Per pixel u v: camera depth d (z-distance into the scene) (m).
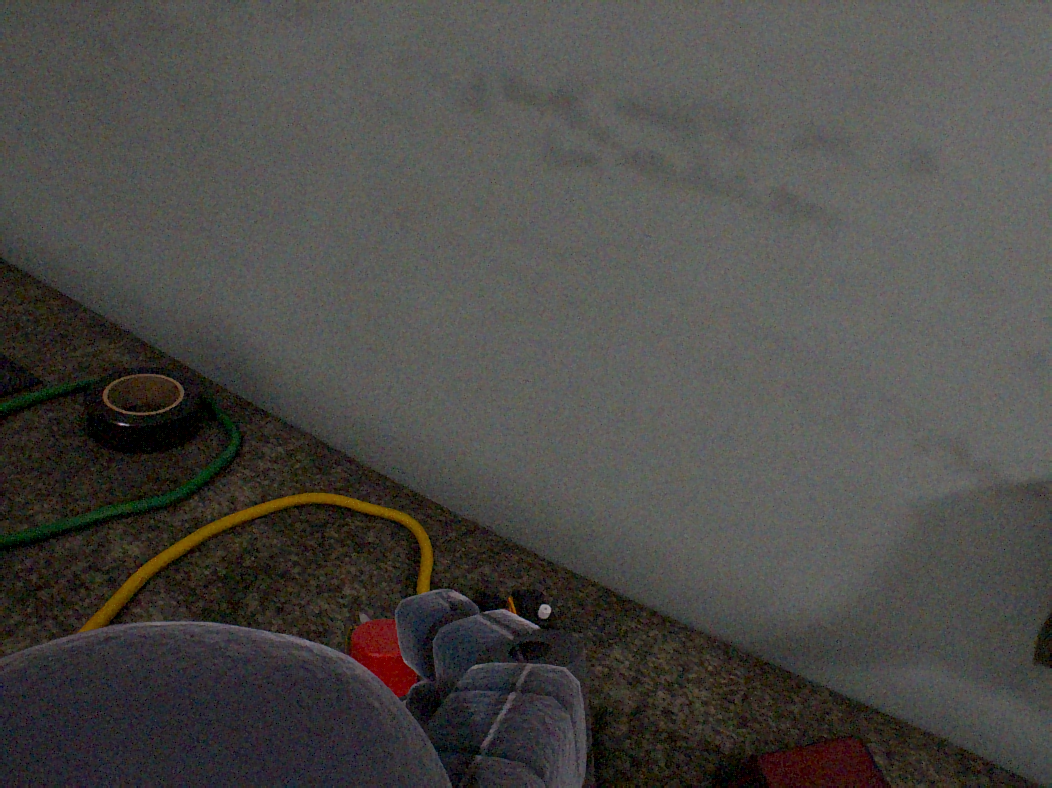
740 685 0.268
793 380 0.240
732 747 0.236
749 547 0.272
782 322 0.234
